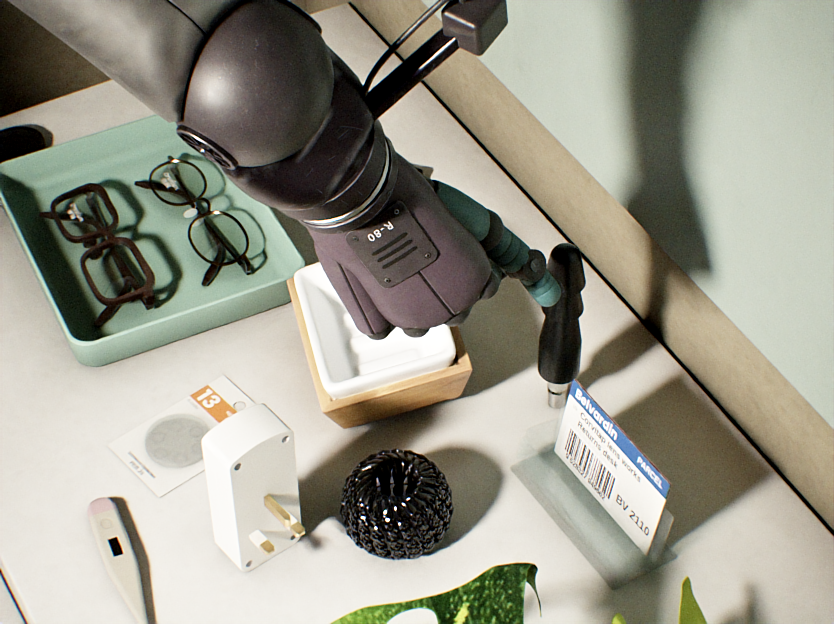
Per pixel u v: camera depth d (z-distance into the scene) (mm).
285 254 1308
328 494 1174
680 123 1111
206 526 1155
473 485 1178
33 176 1380
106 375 1249
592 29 1167
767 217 1060
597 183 1281
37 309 1295
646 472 1110
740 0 1008
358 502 1116
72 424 1217
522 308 1293
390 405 1195
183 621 1103
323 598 1115
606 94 1180
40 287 1311
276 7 835
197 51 821
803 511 1160
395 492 1172
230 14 827
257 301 1275
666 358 1257
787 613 1103
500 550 1141
